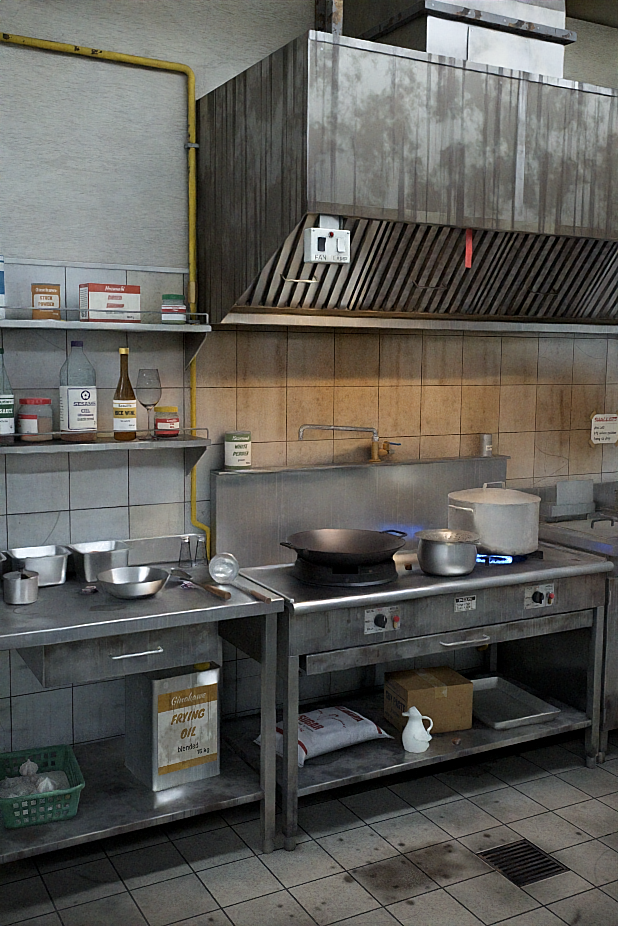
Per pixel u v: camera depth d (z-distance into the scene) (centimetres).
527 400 397.4
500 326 367.0
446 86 268.0
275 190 266.4
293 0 327.9
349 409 355.7
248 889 268.0
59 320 286.0
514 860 285.3
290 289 324.0
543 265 360.7
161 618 258.9
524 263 355.6
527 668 385.2
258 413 337.5
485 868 280.3
